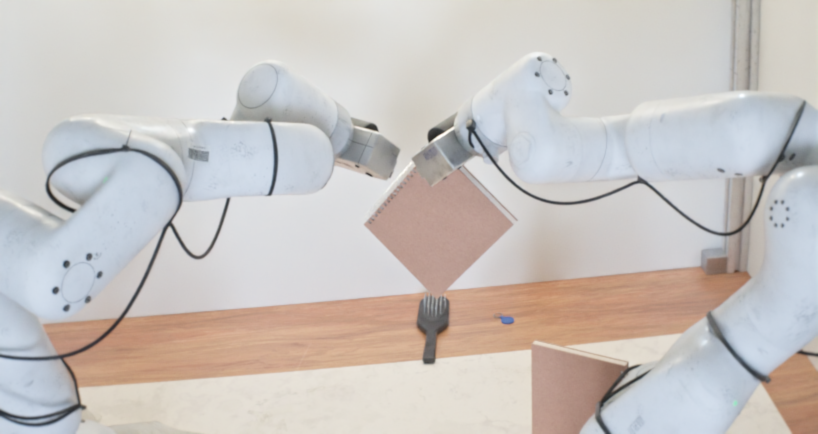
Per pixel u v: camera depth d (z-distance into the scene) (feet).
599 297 7.154
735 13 6.746
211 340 6.958
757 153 3.790
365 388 6.406
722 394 3.680
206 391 6.456
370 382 6.457
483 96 4.704
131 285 7.170
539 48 6.796
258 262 7.176
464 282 7.335
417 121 6.910
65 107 6.707
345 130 4.696
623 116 4.598
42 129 6.746
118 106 6.732
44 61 6.592
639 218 7.261
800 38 6.112
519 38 6.764
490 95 4.663
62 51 6.579
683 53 6.871
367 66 6.760
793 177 3.566
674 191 7.210
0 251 3.375
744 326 3.772
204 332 7.046
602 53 6.835
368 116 6.875
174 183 3.610
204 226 7.059
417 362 6.615
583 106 6.952
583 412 5.530
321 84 6.779
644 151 4.072
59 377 3.778
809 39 5.990
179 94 6.735
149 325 7.153
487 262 7.294
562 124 4.477
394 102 6.855
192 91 6.734
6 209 3.454
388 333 6.925
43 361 3.684
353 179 7.018
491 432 5.971
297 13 6.609
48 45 6.558
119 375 6.650
